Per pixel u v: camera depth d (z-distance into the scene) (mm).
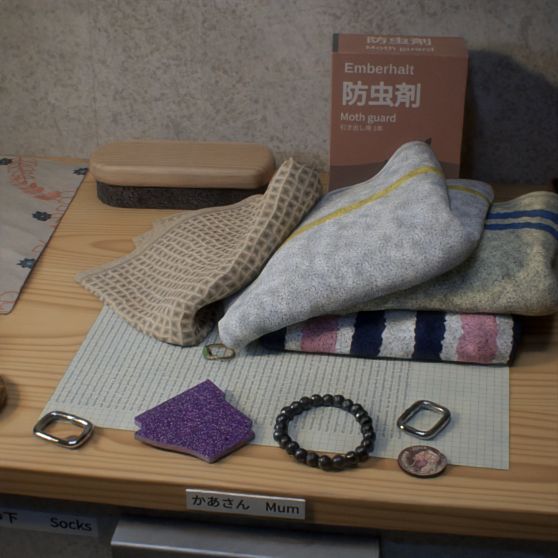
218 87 1031
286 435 699
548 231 821
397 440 708
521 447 703
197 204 981
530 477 678
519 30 971
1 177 1026
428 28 980
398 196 798
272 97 1029
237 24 999
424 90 932
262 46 1007
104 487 683
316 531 697
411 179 809
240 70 1020
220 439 699
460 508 659
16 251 906
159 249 888
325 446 703
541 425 723
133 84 1039
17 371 770
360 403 742
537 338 812
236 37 1005
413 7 973
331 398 736
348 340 780
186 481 675
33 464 685
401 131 950
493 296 770
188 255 860
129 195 980
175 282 832
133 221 965
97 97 1049
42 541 730
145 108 1049
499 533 664
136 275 870
